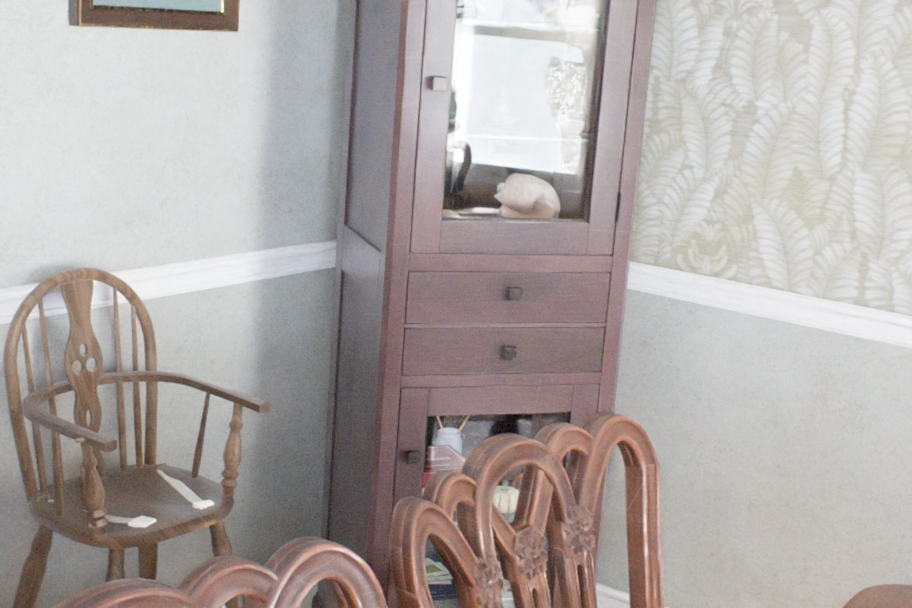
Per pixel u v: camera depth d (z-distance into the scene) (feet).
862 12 8.943
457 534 4.550
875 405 9.252
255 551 10.156
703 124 9.739
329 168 10.015
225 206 9.216
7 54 7.601
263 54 9.236
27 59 7.713
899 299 9.054
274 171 9.543
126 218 8.528
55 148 7.987
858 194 9.125
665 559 10.422
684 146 9.853
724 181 9.700
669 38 9.808
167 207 8.790
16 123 7.735
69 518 7.451
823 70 9.155
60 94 7.943
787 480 9.720
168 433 9.184
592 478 5.327
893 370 9.144
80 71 8.028
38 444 7.736
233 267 9.335
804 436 9.595
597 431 5.385
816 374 9.479
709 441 10.055
